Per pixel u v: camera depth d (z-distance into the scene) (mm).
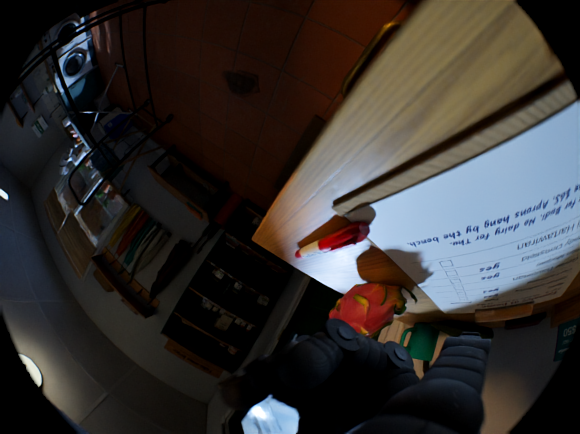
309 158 104
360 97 60
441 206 73
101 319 981
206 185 1811
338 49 496
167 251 1690
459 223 72
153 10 353
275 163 1285
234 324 1666
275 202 168
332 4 327
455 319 199
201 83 902
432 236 92
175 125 1443
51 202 883
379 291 183
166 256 1666
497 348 113
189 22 491
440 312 201
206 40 605
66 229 1012
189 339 1404
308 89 718
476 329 157
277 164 1284
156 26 489
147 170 1873
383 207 97
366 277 211
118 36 489
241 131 1159
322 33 458
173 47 664
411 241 107
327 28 430
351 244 117
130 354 997
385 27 66
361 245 154
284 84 742
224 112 1065
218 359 1360
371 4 270
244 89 850
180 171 1812
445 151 54
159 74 908
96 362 476
